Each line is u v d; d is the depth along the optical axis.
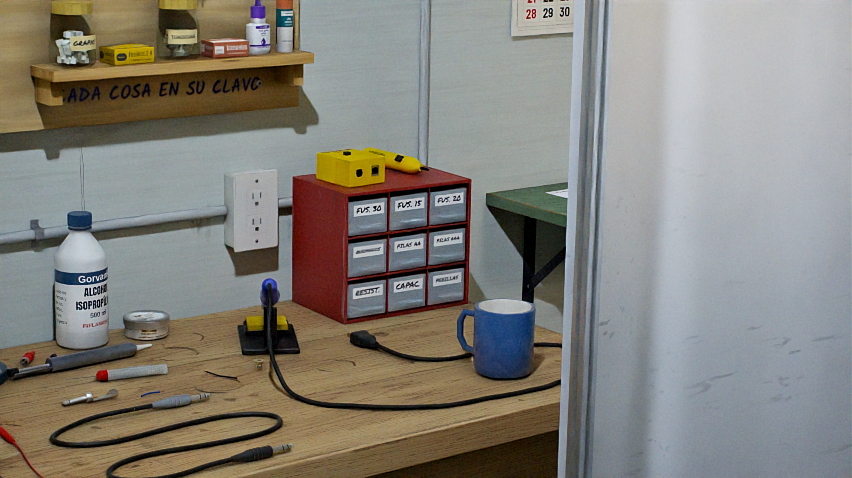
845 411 2.043
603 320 1.757
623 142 1.728
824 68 1.900
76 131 2.436
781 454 1.991
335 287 2.560
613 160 1.722
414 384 2.287
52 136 2.416
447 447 2.132
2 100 2.329
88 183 2.463
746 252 1.885
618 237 1.751
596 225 1.690
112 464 1.963
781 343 1.953
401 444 2.087
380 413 2.171
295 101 2.611
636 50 1.718
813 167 1.922
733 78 1.816
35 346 2.417
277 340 2.441
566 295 1.722
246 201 2.582
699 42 1.773
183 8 2.394
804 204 1.927
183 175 2.554
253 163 2.623
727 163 1.836
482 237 2.927
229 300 2.646
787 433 1.989
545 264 3.026
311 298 2.621
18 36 2.324
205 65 2.423
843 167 1.952
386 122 2.758
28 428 2.091
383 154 2.696
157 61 2.402
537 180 2.976
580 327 1.708
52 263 2.454
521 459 2.262
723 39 1.794
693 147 1.798
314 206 2.583
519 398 2.240
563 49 2.953
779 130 1.883
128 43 2.425
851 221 1.980
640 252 1.792
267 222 2.612
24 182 2.404
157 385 2.261
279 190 2.661
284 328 2.467
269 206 2.608
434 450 2.120
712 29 1.780
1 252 2.404
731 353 1.901
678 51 1.763
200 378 2.294
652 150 1.773
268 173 2.596
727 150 1.832
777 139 1.883
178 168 2.547
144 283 2.550
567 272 1.717
